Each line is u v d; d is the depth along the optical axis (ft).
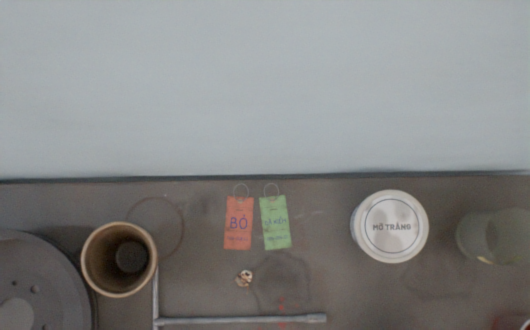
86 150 2.091
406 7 0.783
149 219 3.057
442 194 3.095
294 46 0.941
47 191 3.070
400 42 0.931
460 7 0.786
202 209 3.067
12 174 2.888
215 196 3.078
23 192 3.068
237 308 3.003
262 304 3.007
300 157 2.417
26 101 1.298
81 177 3.114
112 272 2.916
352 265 3.039
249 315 2.999
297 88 1.224
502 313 3.017
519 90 1.281
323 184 3.094
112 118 1.510
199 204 3.070
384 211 2.802
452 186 3.101
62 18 0.799
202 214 3.064
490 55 1.012
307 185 3.092
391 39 0.915
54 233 3.041
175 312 2.996
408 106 1.430
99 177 3.133
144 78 1.121
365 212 2.800
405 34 0.893
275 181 3.093
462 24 0.853
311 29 0.862
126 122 1.569
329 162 2.622
